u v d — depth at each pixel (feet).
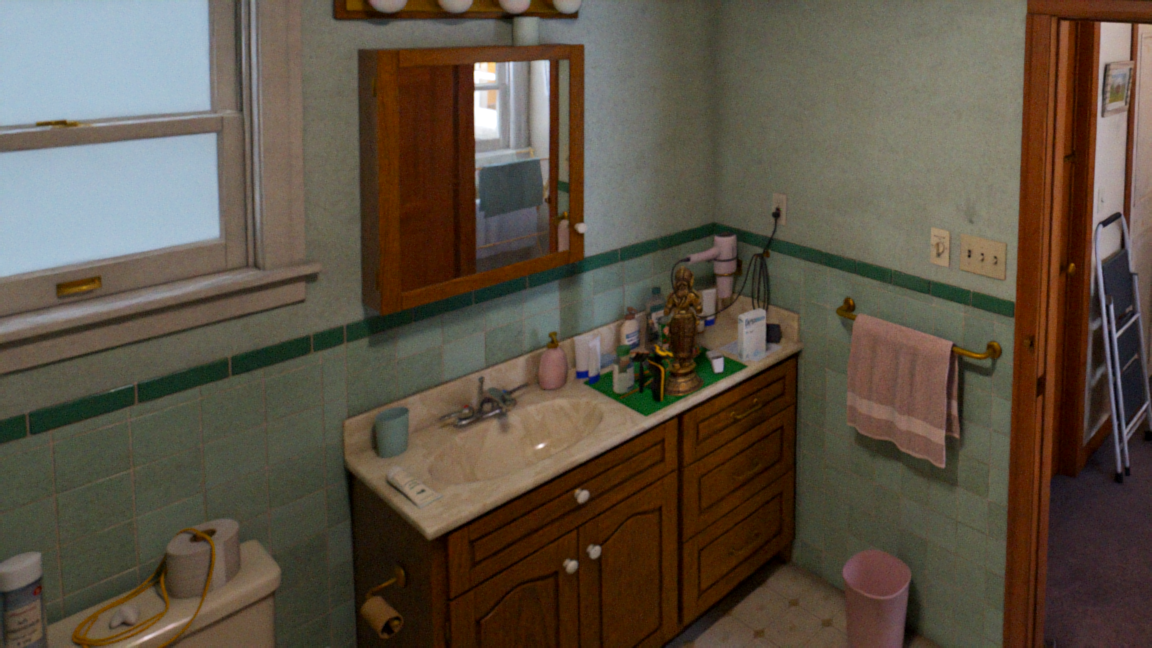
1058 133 7.091
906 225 7.852
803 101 8.563
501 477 6.035
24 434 4.663
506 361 7.291
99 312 4.865
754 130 8.996
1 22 4.754
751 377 8.097
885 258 8.011
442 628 5.566
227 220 5.643
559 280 7.727
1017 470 7.193
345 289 6.165
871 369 7.737
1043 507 7.297
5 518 4.612
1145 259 13.042
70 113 5.041
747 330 8.153
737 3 9.084
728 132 9.236
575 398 7.275
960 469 7.560
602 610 6.655
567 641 6.367
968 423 7.493
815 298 8.526
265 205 5.667
